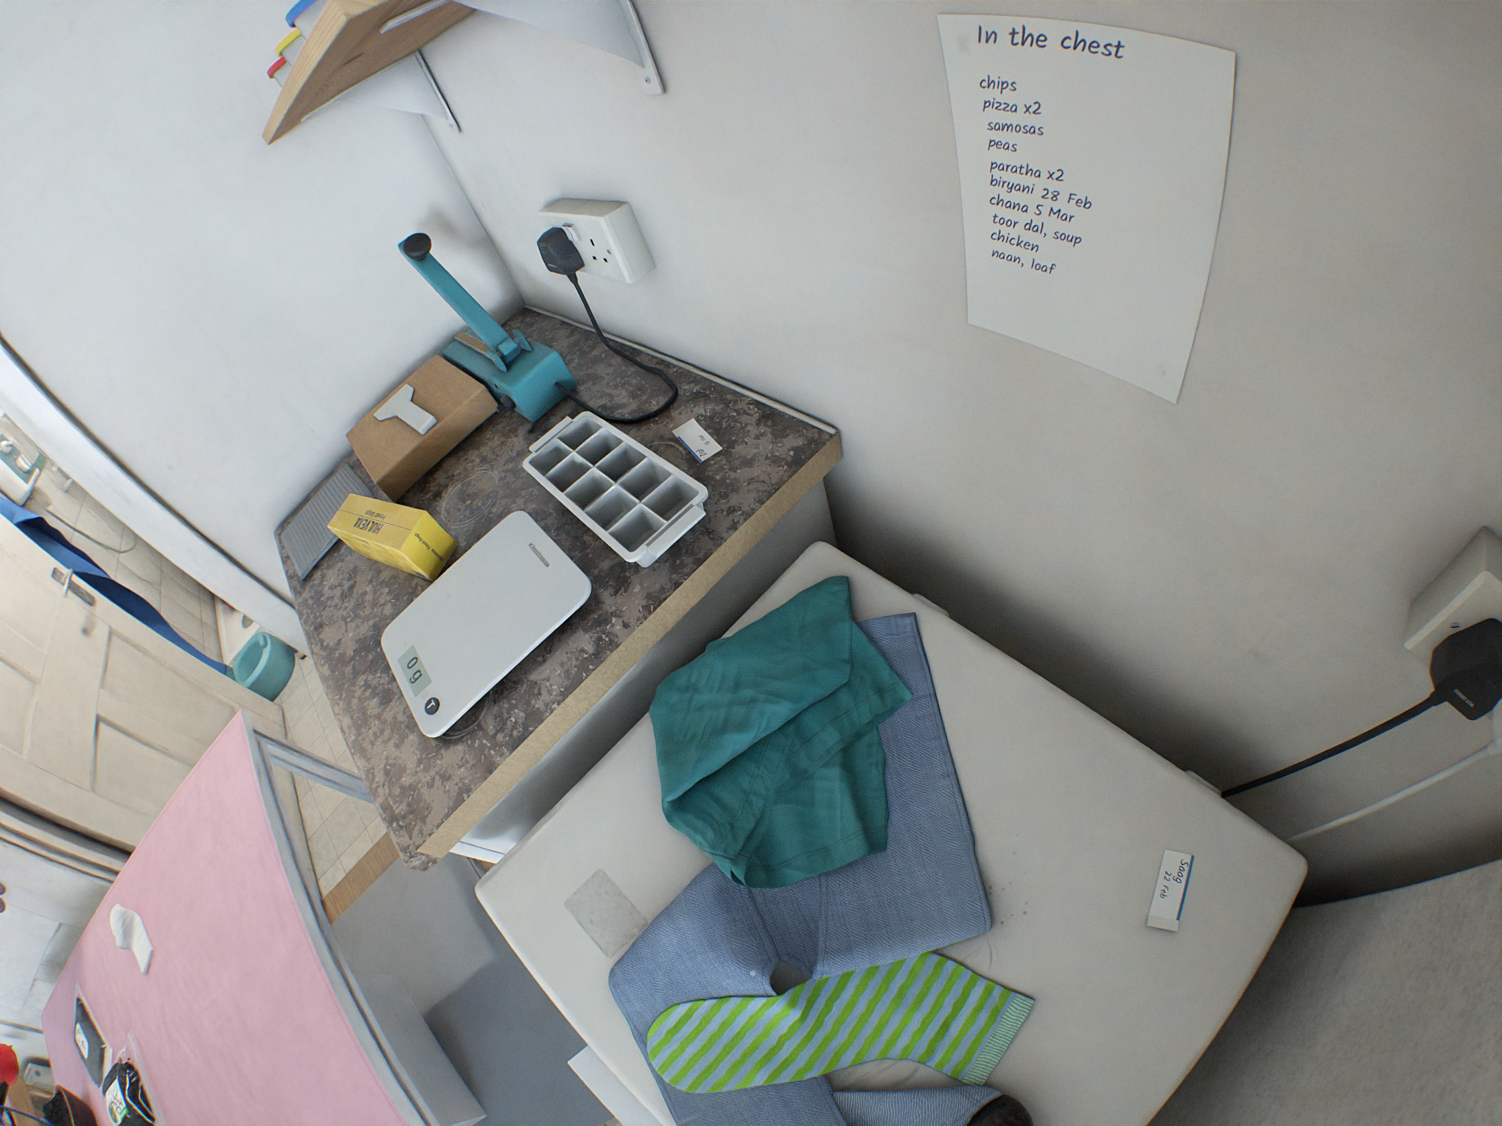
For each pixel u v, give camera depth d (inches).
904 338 17.03
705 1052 14.37
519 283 36.22
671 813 18.93
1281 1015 11.53
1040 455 16.38
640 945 16.33
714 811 18.45
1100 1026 12.00
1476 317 4.05
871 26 9.27
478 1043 35.46
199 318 22.96
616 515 23.87
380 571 26.54
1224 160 6.57
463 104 22.17
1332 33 3.16
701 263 21.25
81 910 26.32
